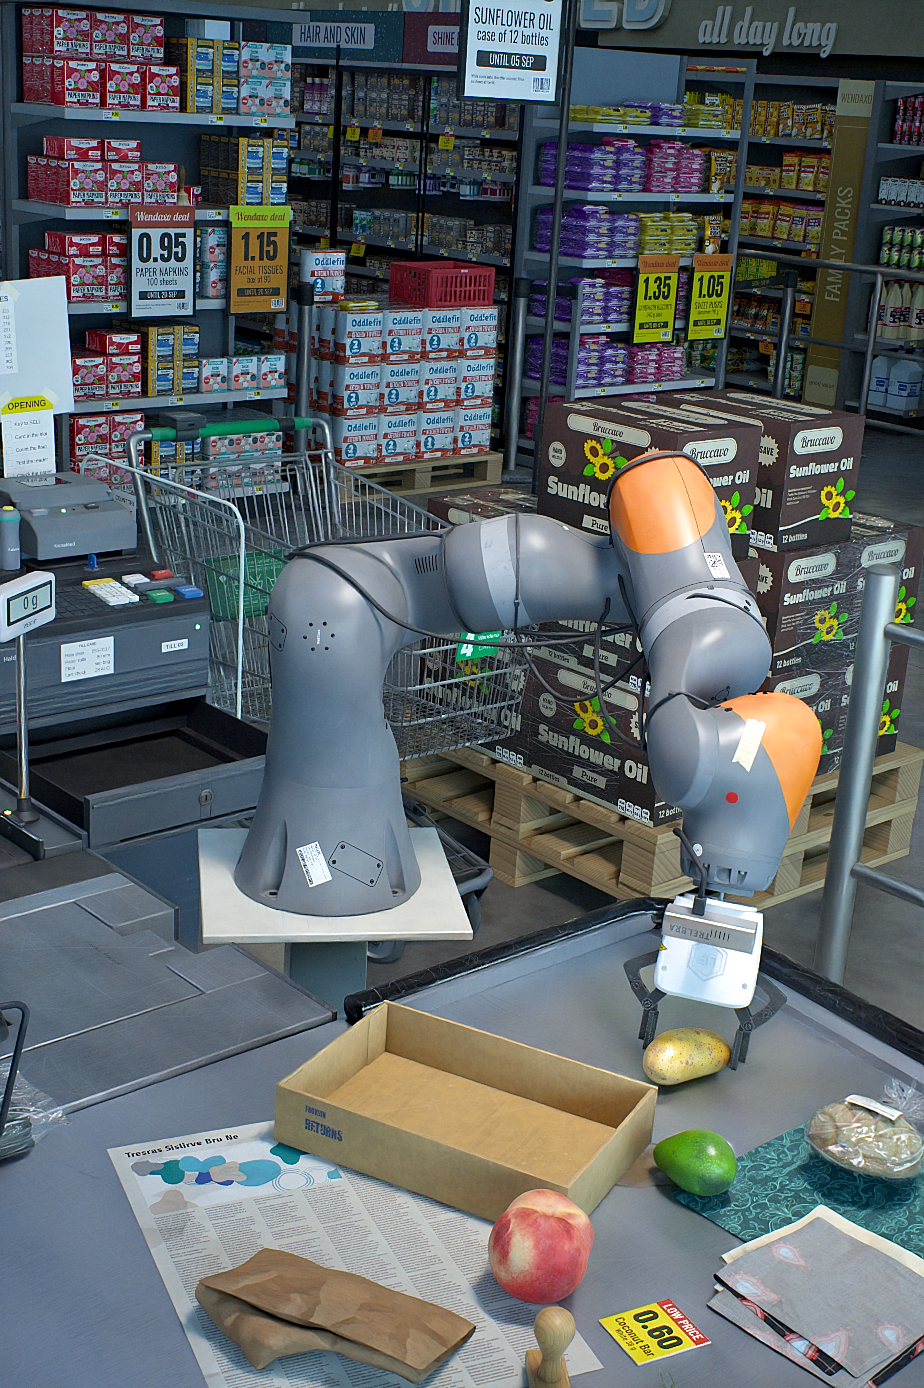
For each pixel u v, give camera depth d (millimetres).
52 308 3302
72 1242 1536
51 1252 1521
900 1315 1487
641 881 3992
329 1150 1667
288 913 2254
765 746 1804
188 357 7327
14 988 1931
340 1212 1598
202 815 2776
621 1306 1499
